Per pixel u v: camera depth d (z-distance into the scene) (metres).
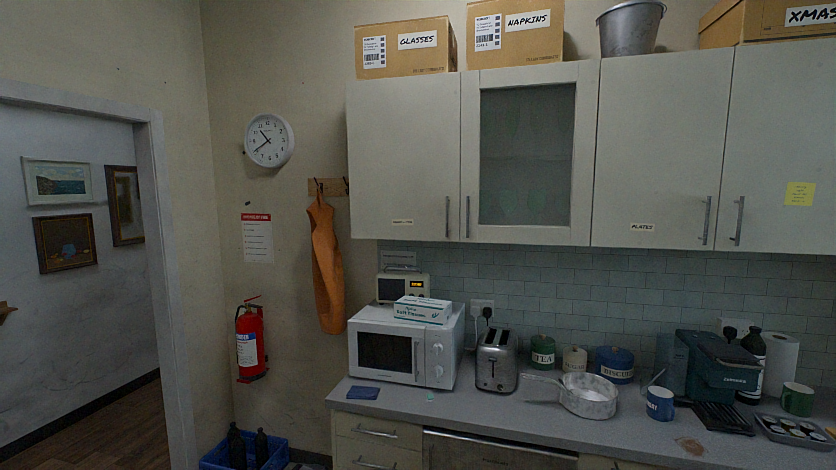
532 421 1.286
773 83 1.149
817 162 1.146
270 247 2.116
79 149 2.669
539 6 1.310
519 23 1.337
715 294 1.544
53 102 1.395
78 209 2.673
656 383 1.478
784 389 1.331
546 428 1.249
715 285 1.540
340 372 2.109
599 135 1.299
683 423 1.269
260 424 2.324
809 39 1.118
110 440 2.499
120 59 1.636
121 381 3.002
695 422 1.274
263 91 1.993
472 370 1.642
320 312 1.816
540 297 1.741
